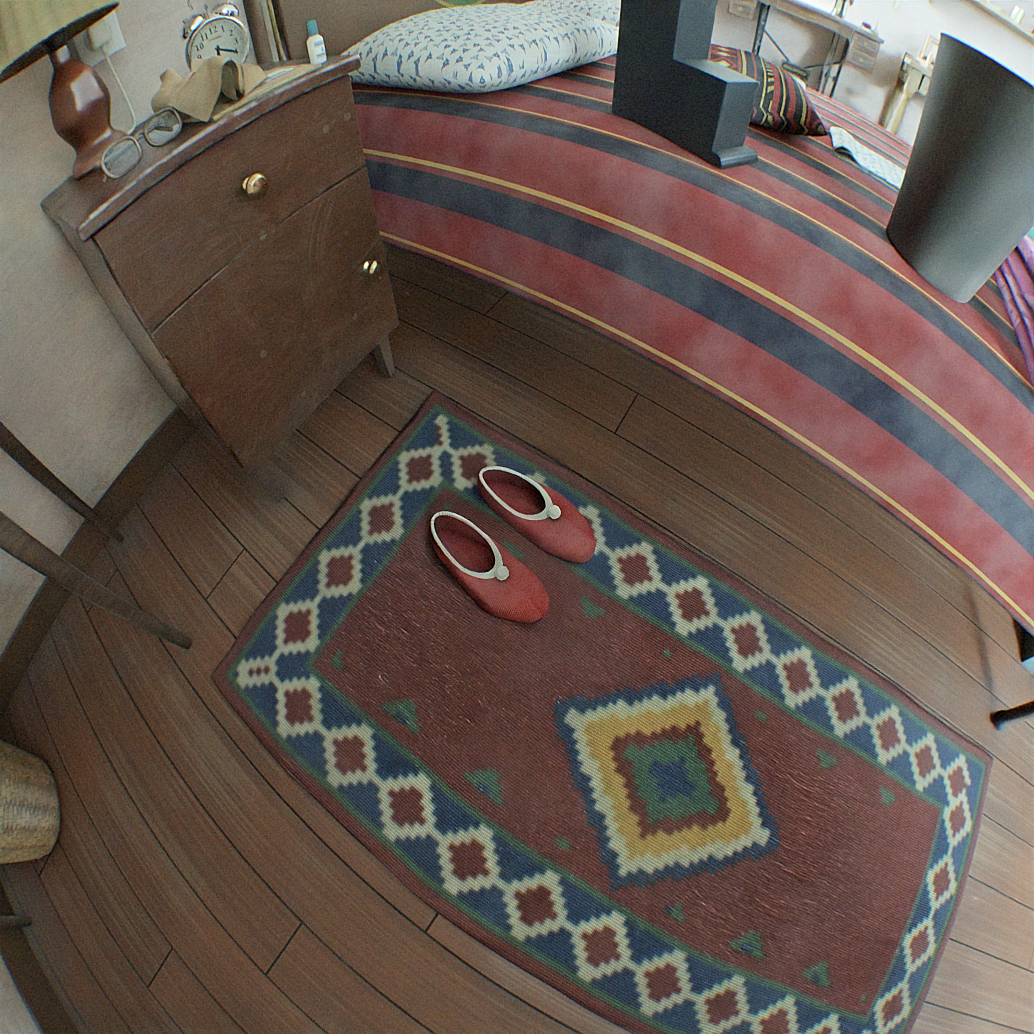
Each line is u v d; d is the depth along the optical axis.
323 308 0.698
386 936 0.528
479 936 0.531
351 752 0.651
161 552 0.804
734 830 0.591
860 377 0.482
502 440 0.916
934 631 0.719
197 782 0.611
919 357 0.415
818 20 1.393
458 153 0.618
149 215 0.371
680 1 0.390
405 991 0.488
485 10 0.631
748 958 0.492
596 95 0.655
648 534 0.823
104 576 0.774
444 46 0.545
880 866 0.528
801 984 0.455
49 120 0.345
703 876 0.562
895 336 0.424
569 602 0.767
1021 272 0.411
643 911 0.543
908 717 0.643
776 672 0.702
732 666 0.711
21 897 0.422
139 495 0.862
